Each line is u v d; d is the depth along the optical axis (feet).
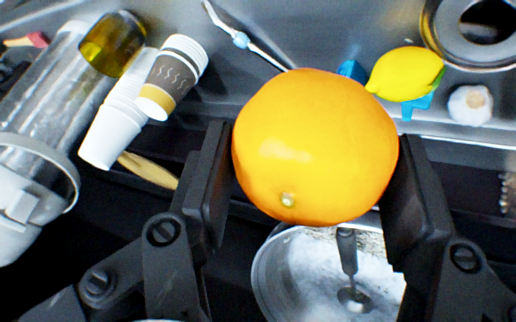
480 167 1.323
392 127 0.298
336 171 0.265
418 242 0.273
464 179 1.333
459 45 0.953
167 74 1.353
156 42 1.547
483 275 0.226
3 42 2.172
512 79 0.969
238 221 2.666
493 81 1.013
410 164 0.300
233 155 0.331
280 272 1.745
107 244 3.084
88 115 1.546
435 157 1.394
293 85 0.289
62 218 3.544
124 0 1.340
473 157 1.283
